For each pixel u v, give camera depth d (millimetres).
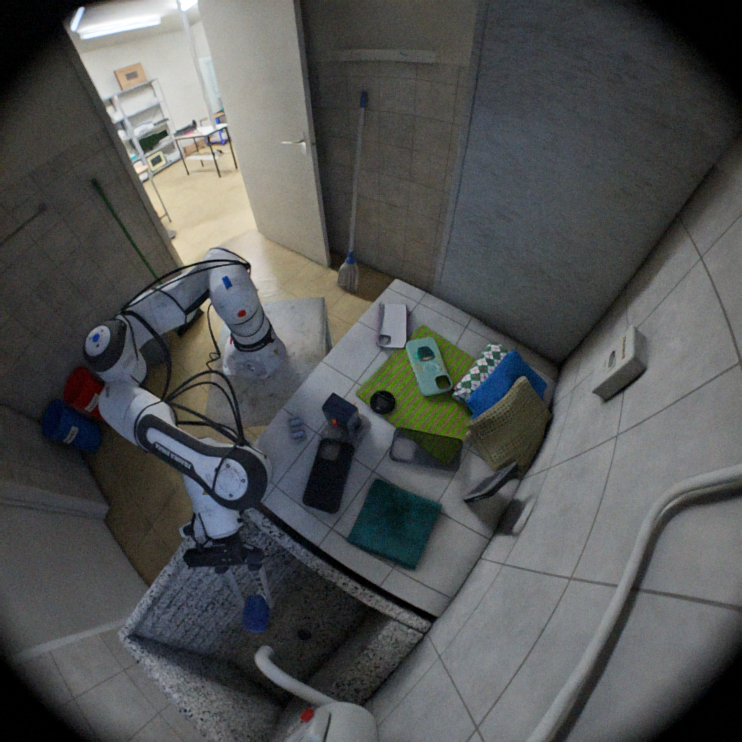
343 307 1952
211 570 538
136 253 1406
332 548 520
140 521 1242
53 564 618
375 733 168
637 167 260
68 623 477
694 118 154
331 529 540
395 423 645
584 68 200
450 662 278
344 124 1230
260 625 382
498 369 630
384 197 1553
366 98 1032
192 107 3875
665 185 245
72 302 1122
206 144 4586
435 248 1659
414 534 526
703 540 96
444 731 161
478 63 281
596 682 96
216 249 628
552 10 161
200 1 659
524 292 641
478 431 596
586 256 458
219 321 1931
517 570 337
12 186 548
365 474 596
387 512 551
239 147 1577
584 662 105
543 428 597
